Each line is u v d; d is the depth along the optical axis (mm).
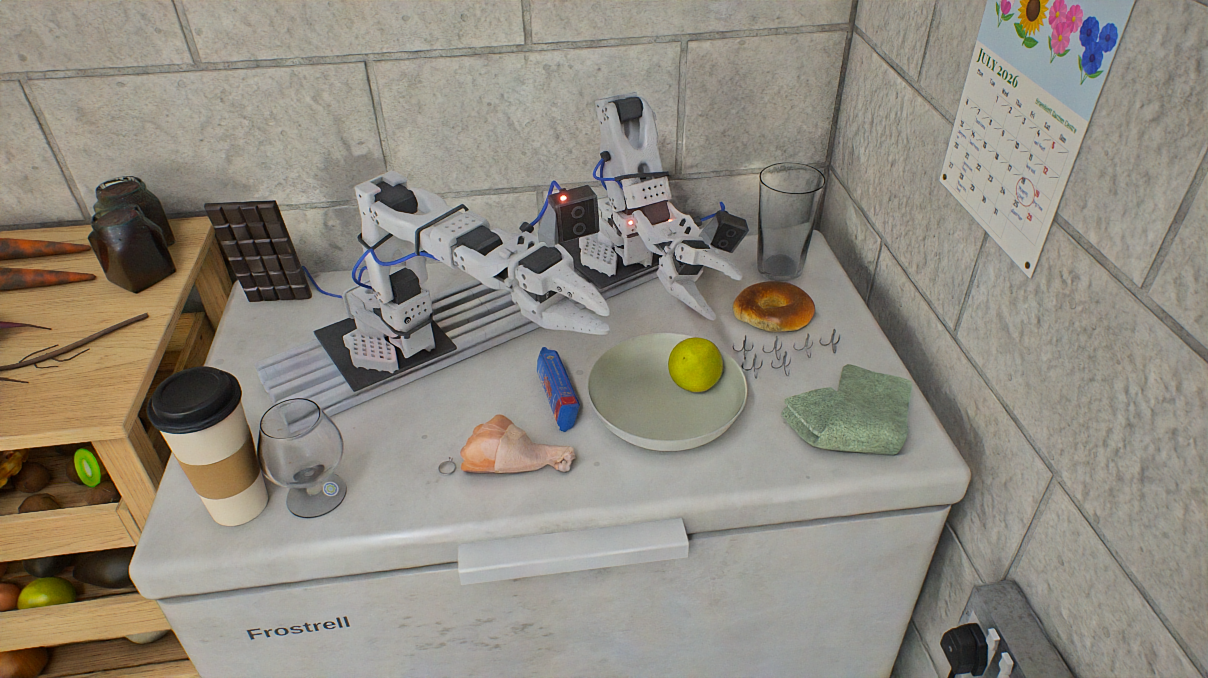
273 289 1188
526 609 988
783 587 1029
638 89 1265
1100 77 744
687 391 1038
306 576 892
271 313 1183
